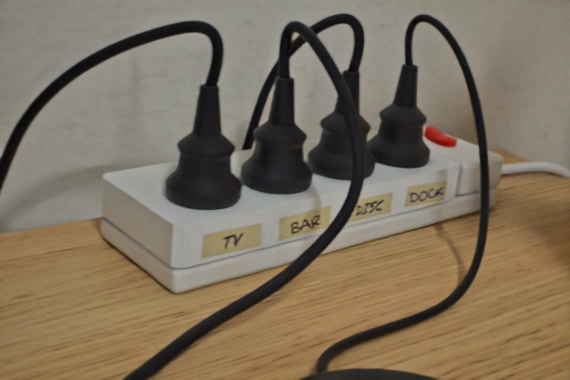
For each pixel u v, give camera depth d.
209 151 0.401
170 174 0.420
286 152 0.433
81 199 0.509
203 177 0.405
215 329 0.376
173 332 0.370
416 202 0.490
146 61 0.503
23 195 0.486
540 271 0.463
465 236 0.499
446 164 0.506
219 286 0.414
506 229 0.515
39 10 0.455
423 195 0.492
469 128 0.701
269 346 0.366
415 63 0.637
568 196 0.581
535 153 0.768
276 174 0.432
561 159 0.796
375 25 0.601
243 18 0.533
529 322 0.407
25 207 0.489
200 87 0.401
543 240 0.504
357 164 0.385
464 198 0.521
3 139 0.467
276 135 0.430
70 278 0.407
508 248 0.488
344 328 0.387
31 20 0.454
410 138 0.490
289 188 0.434
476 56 0.675
